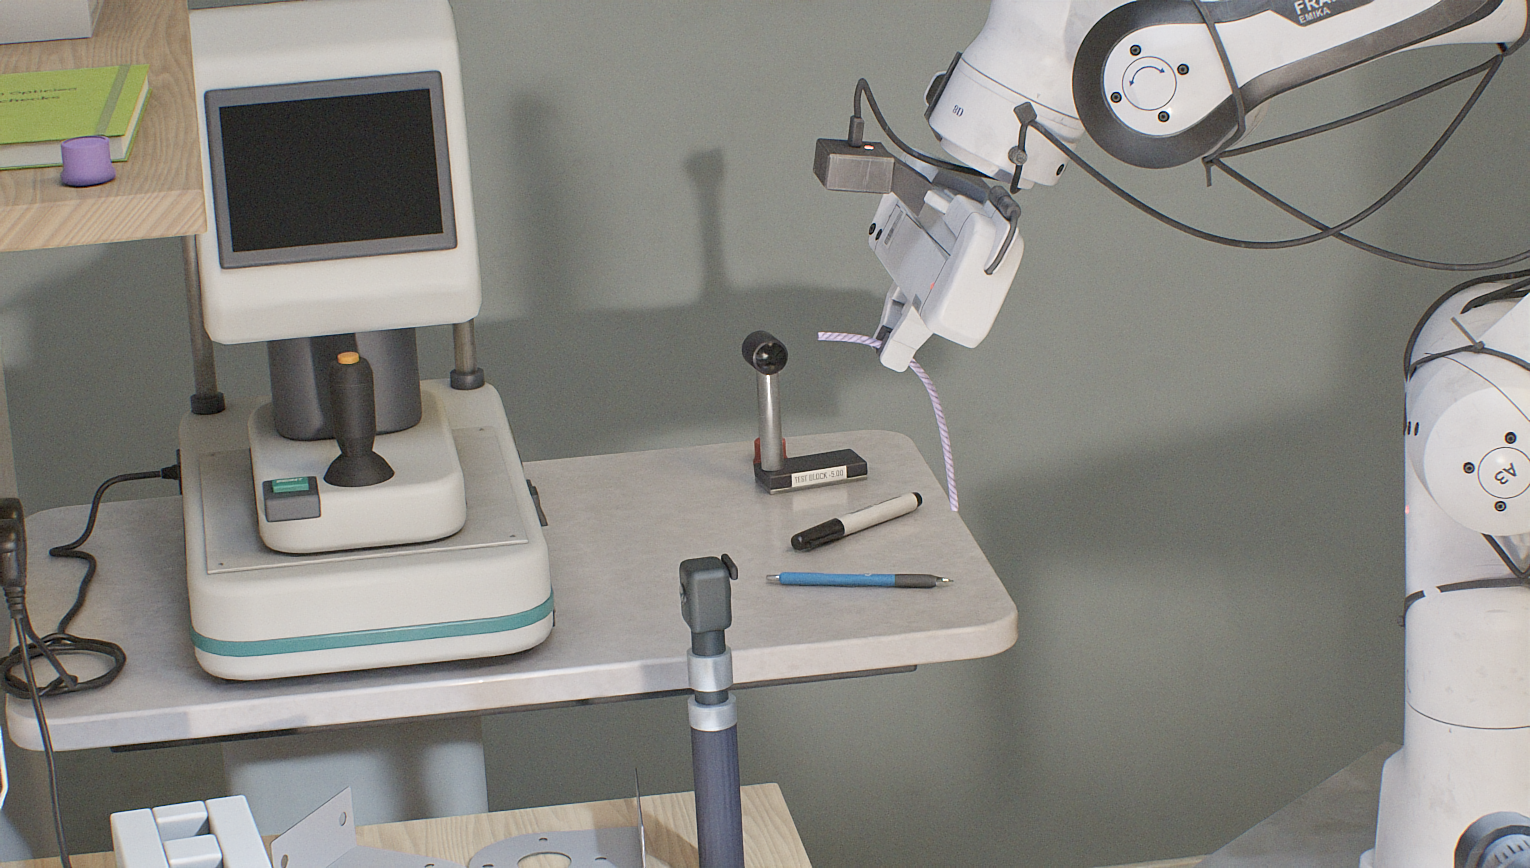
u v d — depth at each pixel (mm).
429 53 2874
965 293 2405
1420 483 2472
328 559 2882
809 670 2923
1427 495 2469
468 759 3094
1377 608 4145
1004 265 2408
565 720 4047
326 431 2987
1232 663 4140
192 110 2259
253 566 2875
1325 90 3955
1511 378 2319
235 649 2862
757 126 3879
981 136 2439
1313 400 4059
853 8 3855
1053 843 4175
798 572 3031
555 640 2949
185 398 3879
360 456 2893
